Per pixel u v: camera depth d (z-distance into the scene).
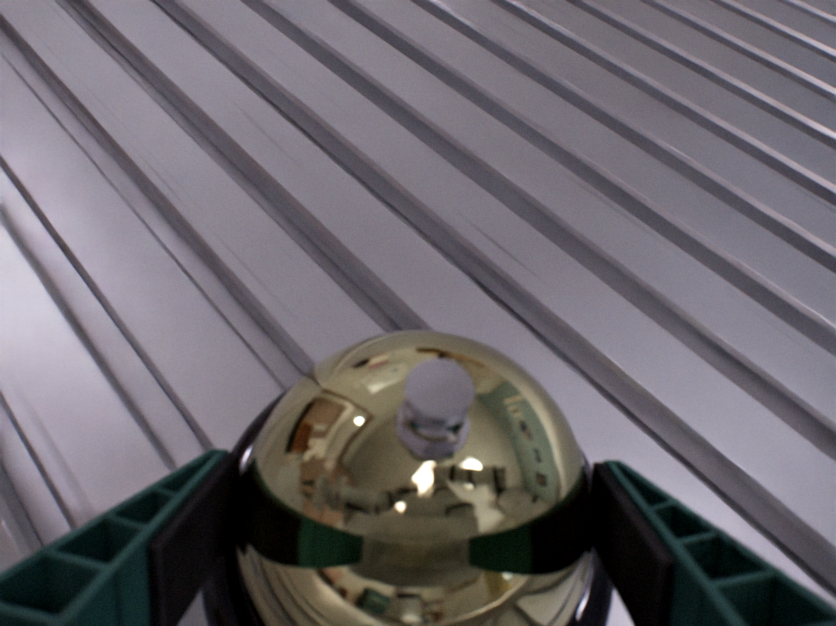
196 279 0.182
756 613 0.072
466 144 0.211
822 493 0.144
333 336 0.159
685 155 0.217
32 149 0.192
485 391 0.089
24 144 0.194
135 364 0.163
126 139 0.199
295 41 0.258
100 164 0.208
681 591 0.074
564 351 0.174
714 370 0.162
